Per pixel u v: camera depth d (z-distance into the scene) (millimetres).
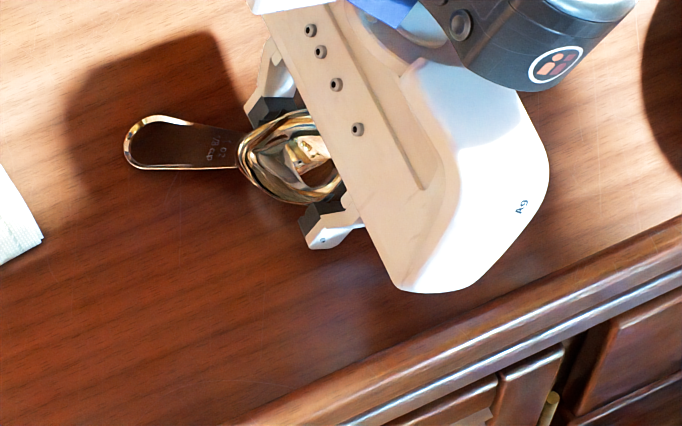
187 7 782
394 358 673
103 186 741
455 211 614
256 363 704
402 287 650
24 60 769
